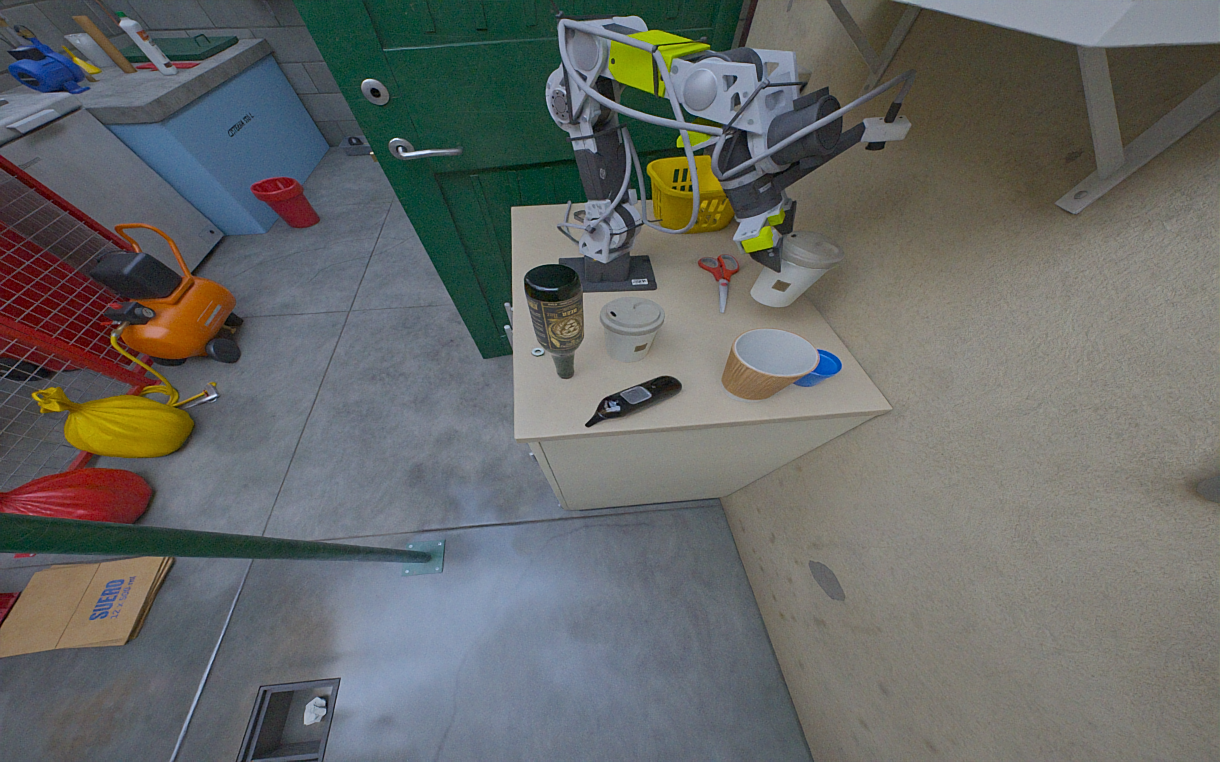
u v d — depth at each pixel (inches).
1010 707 17.45
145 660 40.90
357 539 48.54
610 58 15.82
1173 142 10.87
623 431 20.83
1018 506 16.09
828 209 24.70
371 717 37.84
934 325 18.66
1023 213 14.59
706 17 30.90
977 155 15.86
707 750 36.14
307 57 107.02
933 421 19.40
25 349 59.04
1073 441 14.02
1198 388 11.06
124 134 72.27
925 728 22.36
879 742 26.44
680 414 21.28
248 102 94.19
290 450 56.61
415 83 30.00
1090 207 12.77
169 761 36.02
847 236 23.40
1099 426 13.27
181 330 59.43
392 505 51.28
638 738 36.70
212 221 90.30
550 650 41.11
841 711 30.39
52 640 41.11
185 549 18.92
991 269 15.90
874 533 24.42
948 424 18.64
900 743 24.48
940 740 21.43
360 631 42.35
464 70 29.97
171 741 36.89
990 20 7.59
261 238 93.26
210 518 50.39
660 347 24.51
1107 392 12.95
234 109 89.49
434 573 45.97
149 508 51.31
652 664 40.26
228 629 42.60
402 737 36.91
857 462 25.11
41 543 14.00
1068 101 12.96
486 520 49.90
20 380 64.64
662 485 37.65
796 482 32.58
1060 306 13.87
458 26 28.00
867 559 25.34
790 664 37.88
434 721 37.61
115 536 16.07
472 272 48.72
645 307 21.10
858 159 21.86
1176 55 10.69
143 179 74.81
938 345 18.60
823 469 28.72
